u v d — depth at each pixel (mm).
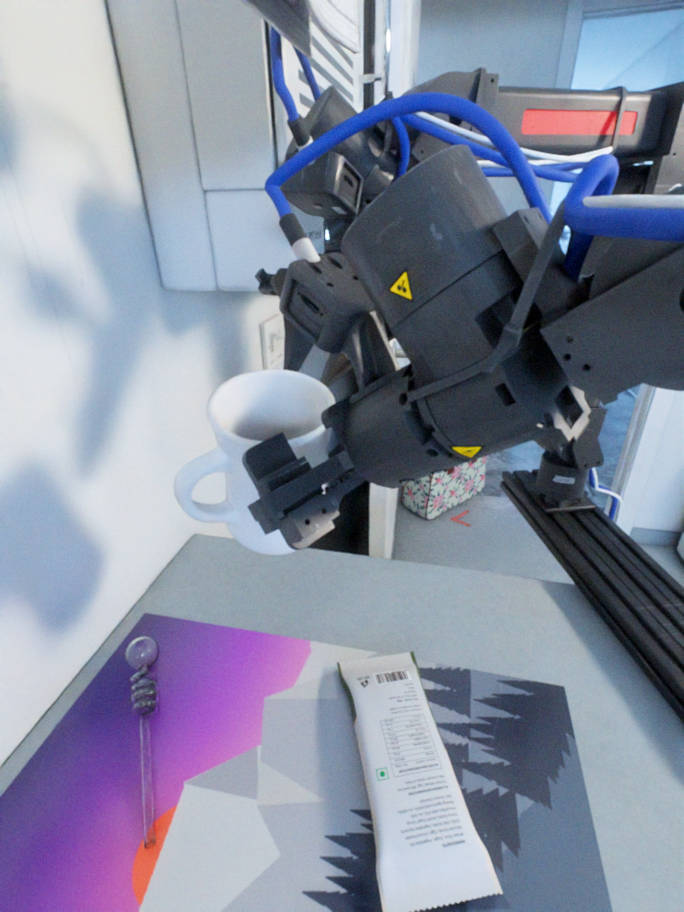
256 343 837
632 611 500
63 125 408
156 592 572
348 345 246
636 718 426
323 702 441
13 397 381
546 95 411
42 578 425
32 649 422
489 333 180
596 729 417
